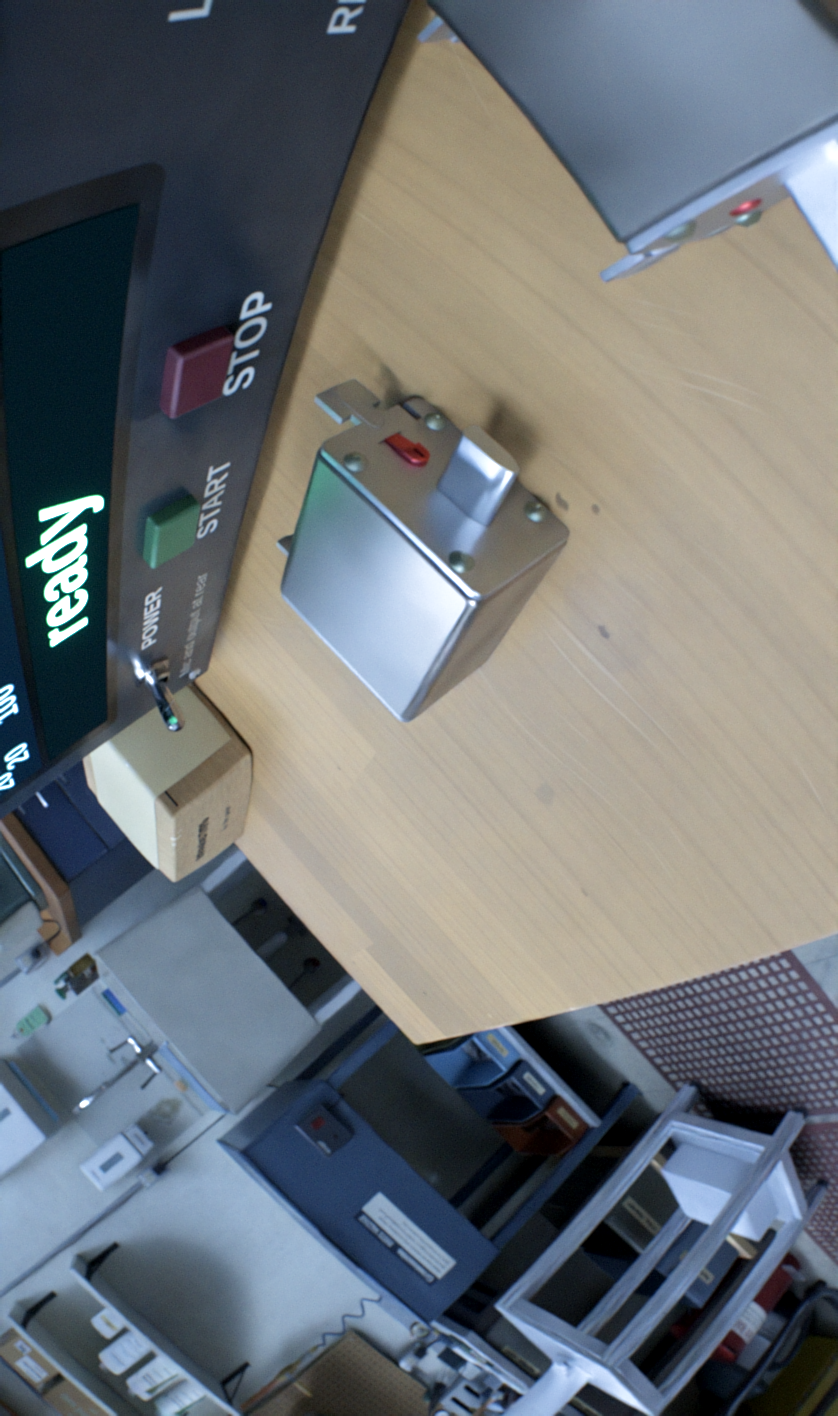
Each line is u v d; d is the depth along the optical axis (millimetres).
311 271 157
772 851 175
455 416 170
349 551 171
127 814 380
